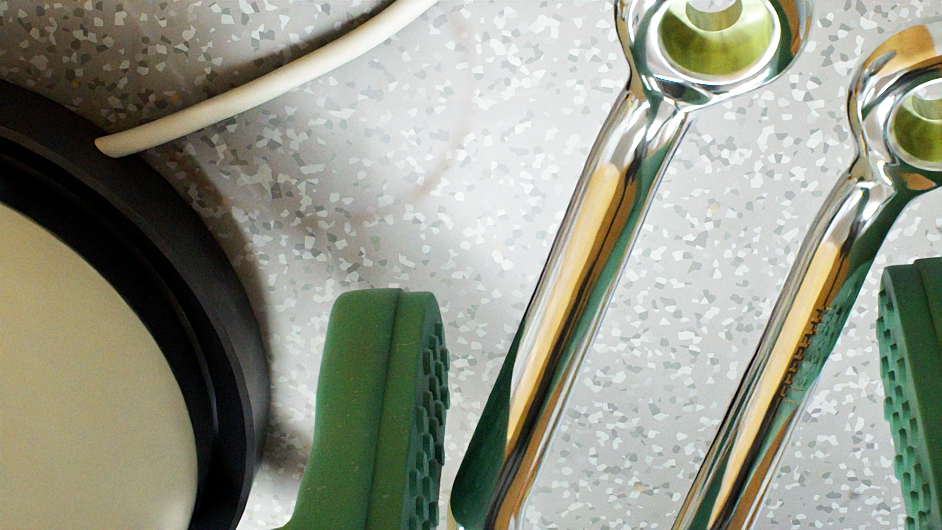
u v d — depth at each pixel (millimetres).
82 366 318
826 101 339
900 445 150
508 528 158
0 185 334
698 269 365
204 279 354
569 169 353
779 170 349
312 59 335
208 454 375
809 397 159
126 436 325
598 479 402
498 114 347
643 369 382
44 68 348
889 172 147
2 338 304
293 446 403
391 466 144
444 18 335
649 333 376
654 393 385
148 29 341
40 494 293
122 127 355
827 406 384
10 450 290
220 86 347
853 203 151
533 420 154
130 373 332
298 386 392
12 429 293
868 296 366
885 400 159
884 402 160
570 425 393
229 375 365
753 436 159
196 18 339
